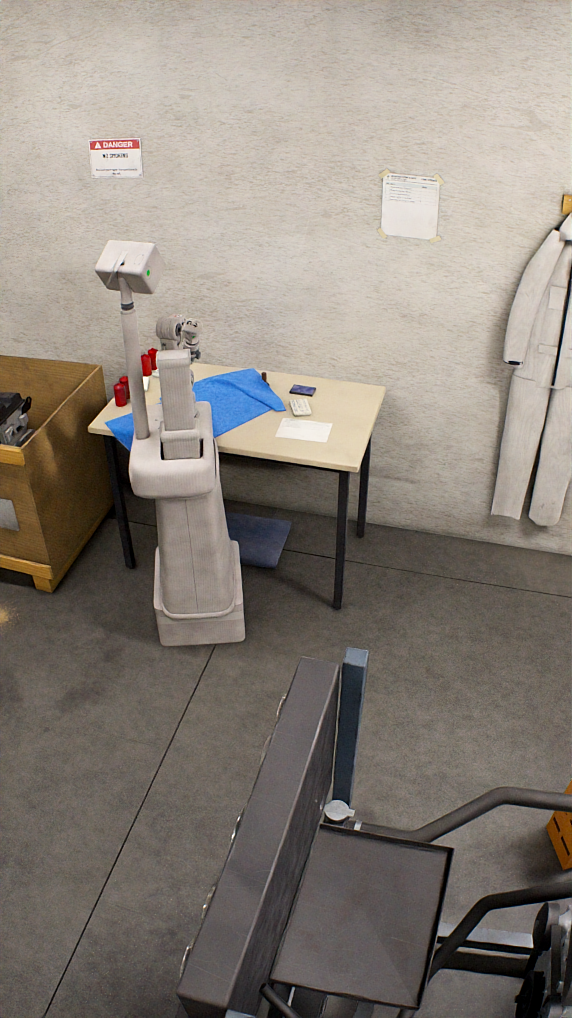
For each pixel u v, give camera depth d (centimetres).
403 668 310.2
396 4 238.4
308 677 131.5
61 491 334.3
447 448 347.5
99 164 308.0
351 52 254.6
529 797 155.8
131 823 252.6
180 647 320.7
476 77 247.9
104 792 262.7
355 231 299.0
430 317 312.5
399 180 280.8
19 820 250.6
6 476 308.7
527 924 216.4
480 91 250.8
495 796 157.2
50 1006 193.5
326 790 150.4
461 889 229.6
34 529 323.1
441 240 291.3
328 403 320.6
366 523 384.5
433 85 254.4
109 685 303.6
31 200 326.8
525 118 252.0
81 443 345.6
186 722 289.5
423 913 129.6
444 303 307.0
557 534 357.7
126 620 332.9
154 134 294.4
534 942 143.3
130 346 250.4
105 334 360.9
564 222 262.9
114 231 326.7
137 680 306.0
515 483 340.2
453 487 358.9
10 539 332.1
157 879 234.8
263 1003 198.7
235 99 277.4
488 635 323.2
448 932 202.2
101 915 222.5
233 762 274.7
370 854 140.9
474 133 261.4
